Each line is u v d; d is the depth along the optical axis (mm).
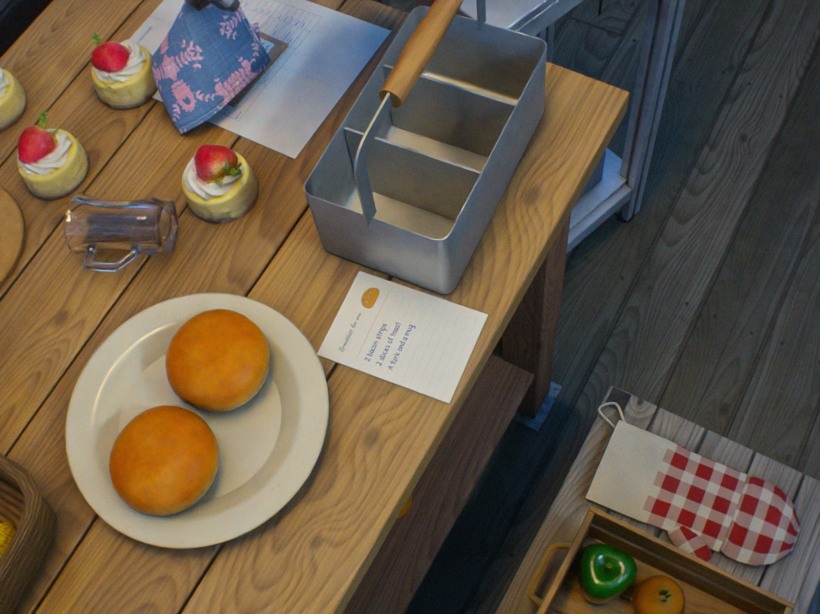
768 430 1721
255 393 883
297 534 844
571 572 1349
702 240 1913
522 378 1578
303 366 896
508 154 940
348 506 852
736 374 1776
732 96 2070
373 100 959
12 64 1142
